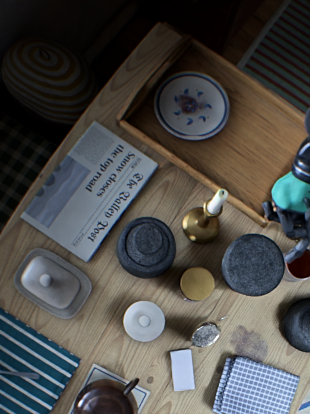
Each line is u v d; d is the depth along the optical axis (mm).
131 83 936
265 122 1011
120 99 935
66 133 1192
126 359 992
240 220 1026
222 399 988
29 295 923
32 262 873
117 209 951
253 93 997
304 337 1006
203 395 1041
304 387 1099
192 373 1009
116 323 980
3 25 947
